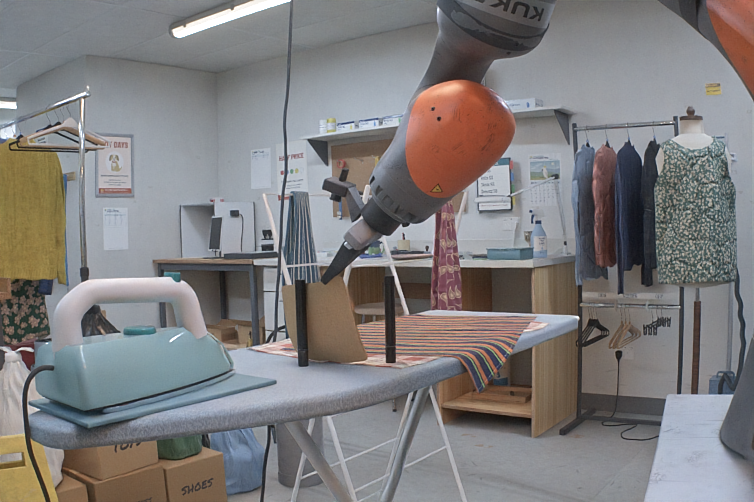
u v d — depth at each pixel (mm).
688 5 605
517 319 1476
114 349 772
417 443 3522
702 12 591
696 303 2776
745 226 3374
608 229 3516
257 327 4630
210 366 906
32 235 3071
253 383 908
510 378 4272
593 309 3606
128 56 4921
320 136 4772
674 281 2738
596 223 3361
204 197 5645
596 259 3377
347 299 1018
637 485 2697
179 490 2523
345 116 4937
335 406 871
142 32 4338
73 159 4823
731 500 484
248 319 5622
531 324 1391
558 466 3036
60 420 730
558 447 3312
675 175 2711
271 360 1104
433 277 2167
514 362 4252
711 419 711
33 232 3076
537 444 3387
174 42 4663
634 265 3773
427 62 4512
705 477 543
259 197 5480
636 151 3542
